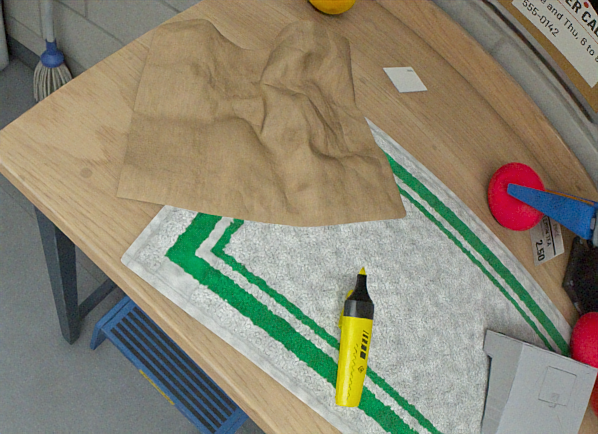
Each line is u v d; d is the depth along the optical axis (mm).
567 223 286
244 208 393
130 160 403
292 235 396
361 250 396
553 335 385
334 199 393
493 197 400
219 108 428
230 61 445
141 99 425
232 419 1026
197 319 377
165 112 427
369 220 399
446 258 399
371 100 450
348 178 400
